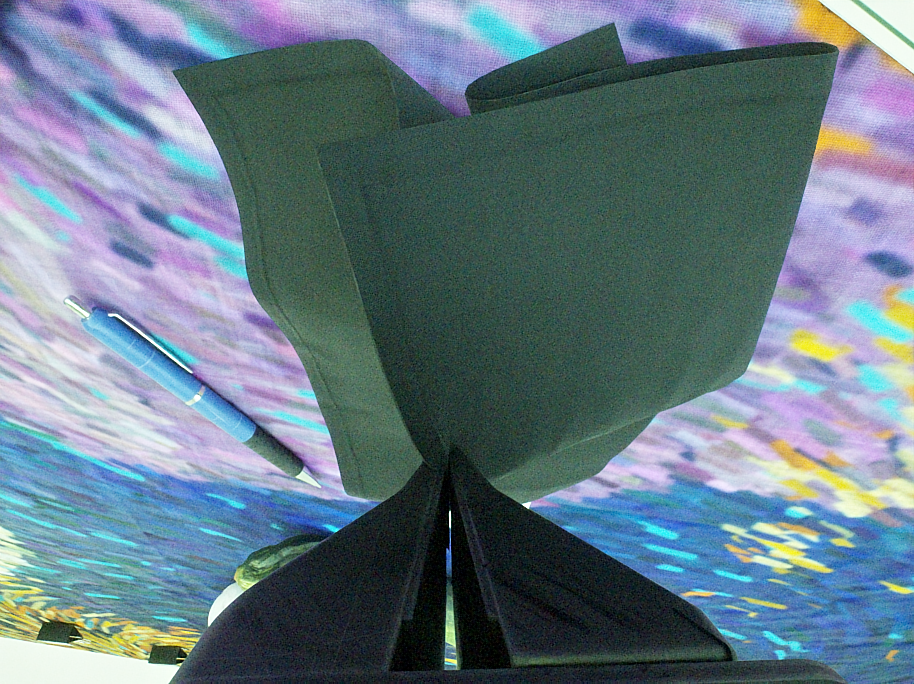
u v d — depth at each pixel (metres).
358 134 0.157
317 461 0.303
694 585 0.361
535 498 0.235
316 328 0.185
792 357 0.210
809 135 0.139
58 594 0.537
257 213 0.176
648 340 0.153
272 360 0.246
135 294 0.226
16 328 0.250
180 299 0.225
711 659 0.057
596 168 0.142
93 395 0.282
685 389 0.164
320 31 0.146
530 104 0.136
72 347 0.255
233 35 0.150
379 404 0.205
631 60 0.143
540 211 0.141
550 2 0.136
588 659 0.057
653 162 0.143
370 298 0.118
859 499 0.271
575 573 0.074
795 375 0.216
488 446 0.139
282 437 0.290
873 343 0.201
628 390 0.154
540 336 0.144
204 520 0.375
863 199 0.162
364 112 0.153
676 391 0.162
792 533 0.301
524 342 0.142
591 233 0.146
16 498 0.385
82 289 0.227
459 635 0.105
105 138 0.176
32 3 0.149
